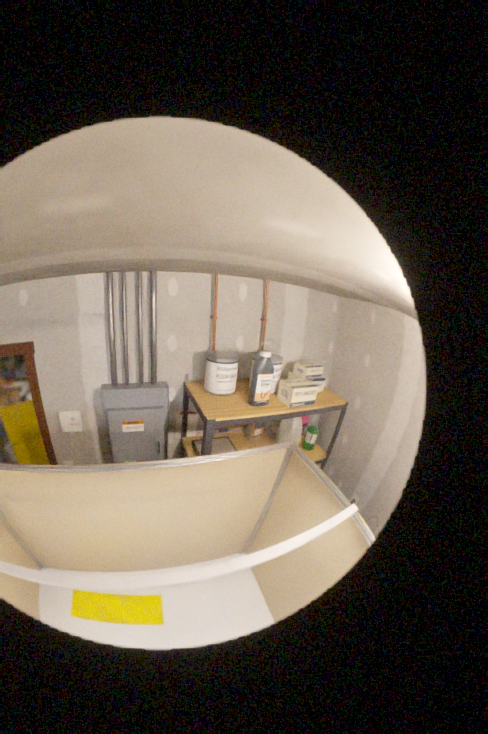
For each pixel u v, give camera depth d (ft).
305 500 2.639
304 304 4.247
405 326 2.319
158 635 2.297
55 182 0.468
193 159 0.400
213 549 3.979
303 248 1.168
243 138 0.238
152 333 3.971
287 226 0.839
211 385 3.864
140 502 3.072
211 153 0.354
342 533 1.727
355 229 0.521
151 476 2.907
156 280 3.672
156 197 0.701
